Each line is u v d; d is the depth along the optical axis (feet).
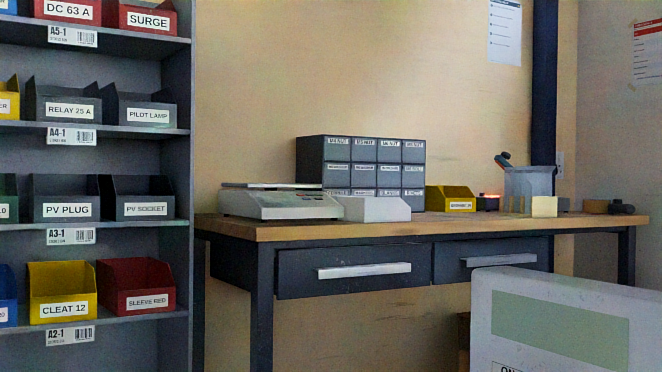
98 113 5.154
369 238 5.781
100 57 6.021
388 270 5.690
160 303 5.424
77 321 5.061
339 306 7.950
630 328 1.638
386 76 8.264
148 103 5.331
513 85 9.472
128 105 5.263
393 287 5.861
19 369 5.707
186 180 5.598
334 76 7.855
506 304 2.006
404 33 8.404
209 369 7.078
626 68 9.448
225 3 7.101
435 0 8.668
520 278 1.970
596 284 1.831
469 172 9.045
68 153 5.889
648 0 9.152
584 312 1.757
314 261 5.421
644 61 9.197
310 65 7.677
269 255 5.227
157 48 5.716
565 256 10.145
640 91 9.253
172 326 5.940
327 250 5.486
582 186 10.104
